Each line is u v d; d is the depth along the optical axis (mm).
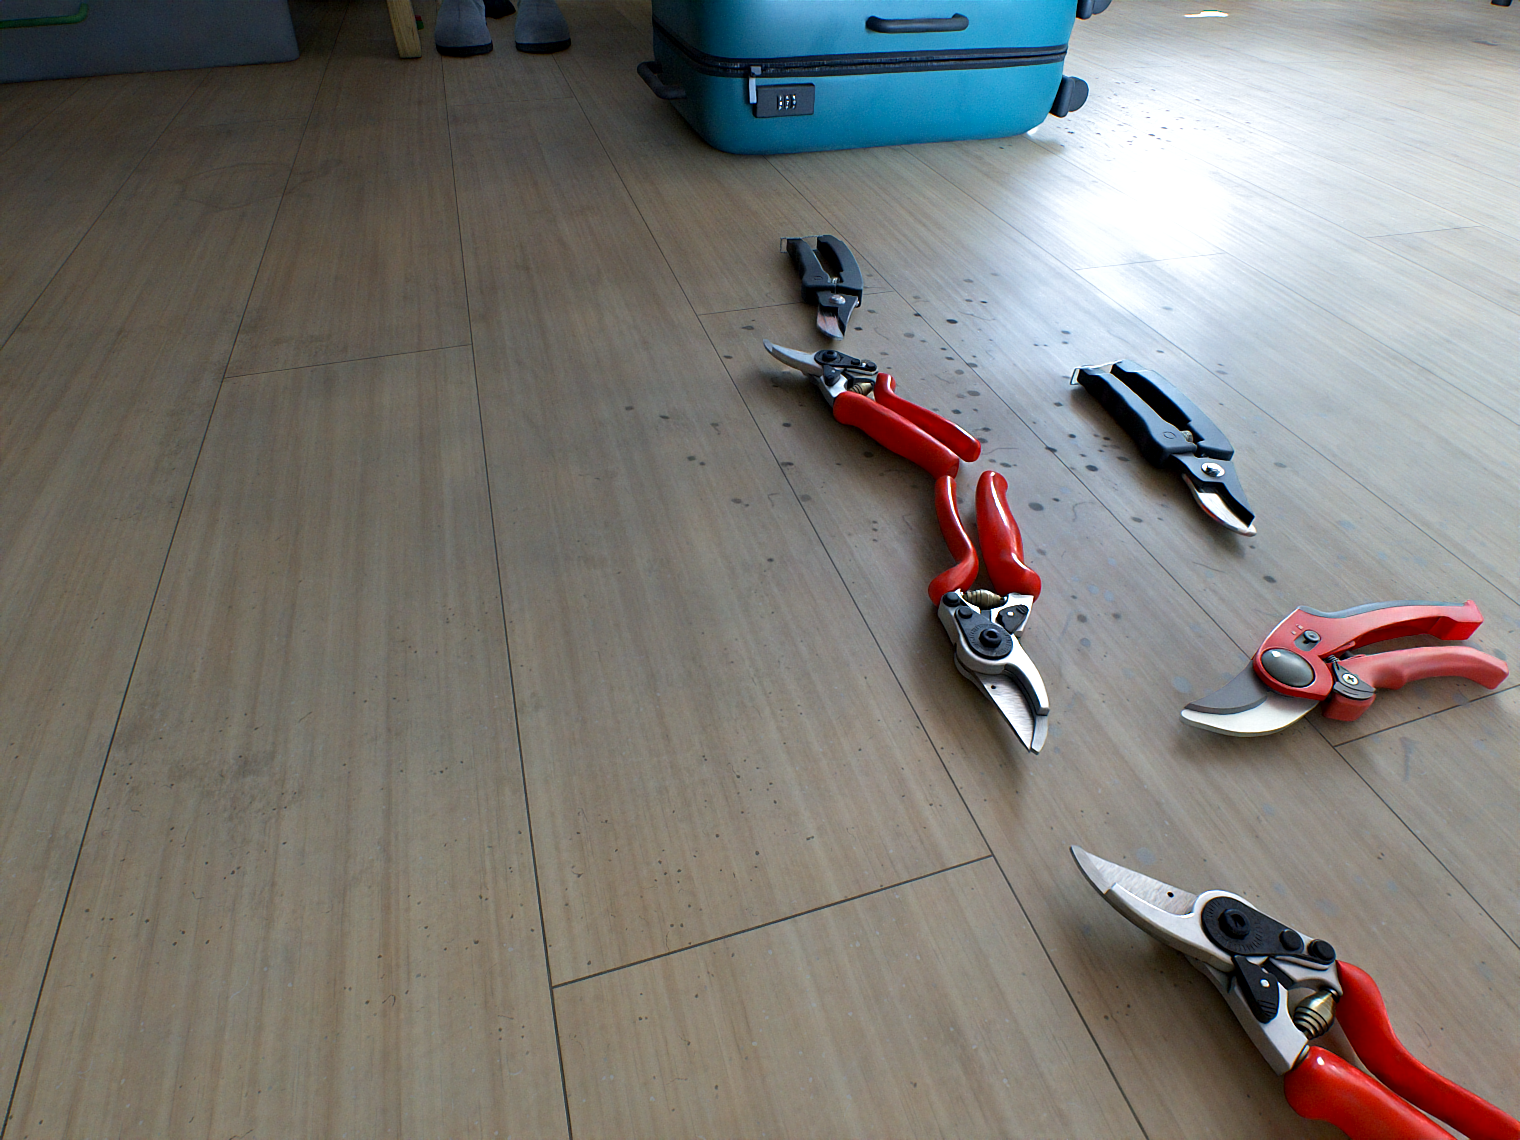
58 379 635
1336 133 1209
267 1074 291
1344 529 527
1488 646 454
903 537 513
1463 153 1159
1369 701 404
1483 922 338
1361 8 2114
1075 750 400
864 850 360
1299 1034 289
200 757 388
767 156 1053
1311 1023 292
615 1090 291
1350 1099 269
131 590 468
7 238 841
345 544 500
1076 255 840
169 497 530
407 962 321
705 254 823
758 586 479
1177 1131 283
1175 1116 286
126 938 325
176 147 1063
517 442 580
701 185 970
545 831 364
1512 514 542
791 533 514
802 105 981
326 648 439
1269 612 471
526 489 542
